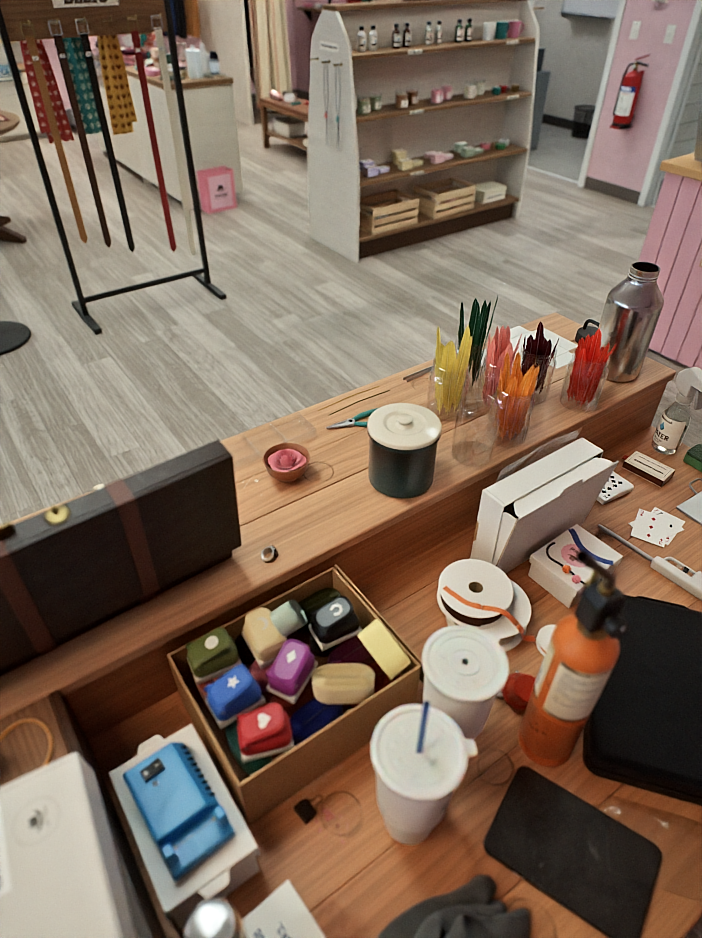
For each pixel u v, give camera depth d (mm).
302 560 993
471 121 4636
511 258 4431
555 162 6318
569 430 1279
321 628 918
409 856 818
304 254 4464
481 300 3918
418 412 1087
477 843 830
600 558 1135
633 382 1395
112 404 3030
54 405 3020
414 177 4608
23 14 2795
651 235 3186
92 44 7102
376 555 1123
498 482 1085
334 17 3617
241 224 4917
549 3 7038
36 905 590
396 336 3560
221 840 736
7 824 643
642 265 1300
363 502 1095
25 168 6048
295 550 1009
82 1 2890
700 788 839
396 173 4198
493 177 5061
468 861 814
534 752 897
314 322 3682
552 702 811
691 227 3010
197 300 3894
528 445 1221
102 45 3082
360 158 4262
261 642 895
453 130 4586
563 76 7221
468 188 4616
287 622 890
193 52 4618
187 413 2977
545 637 1057
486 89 4561
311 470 1160
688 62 4642
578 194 5539
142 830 762
